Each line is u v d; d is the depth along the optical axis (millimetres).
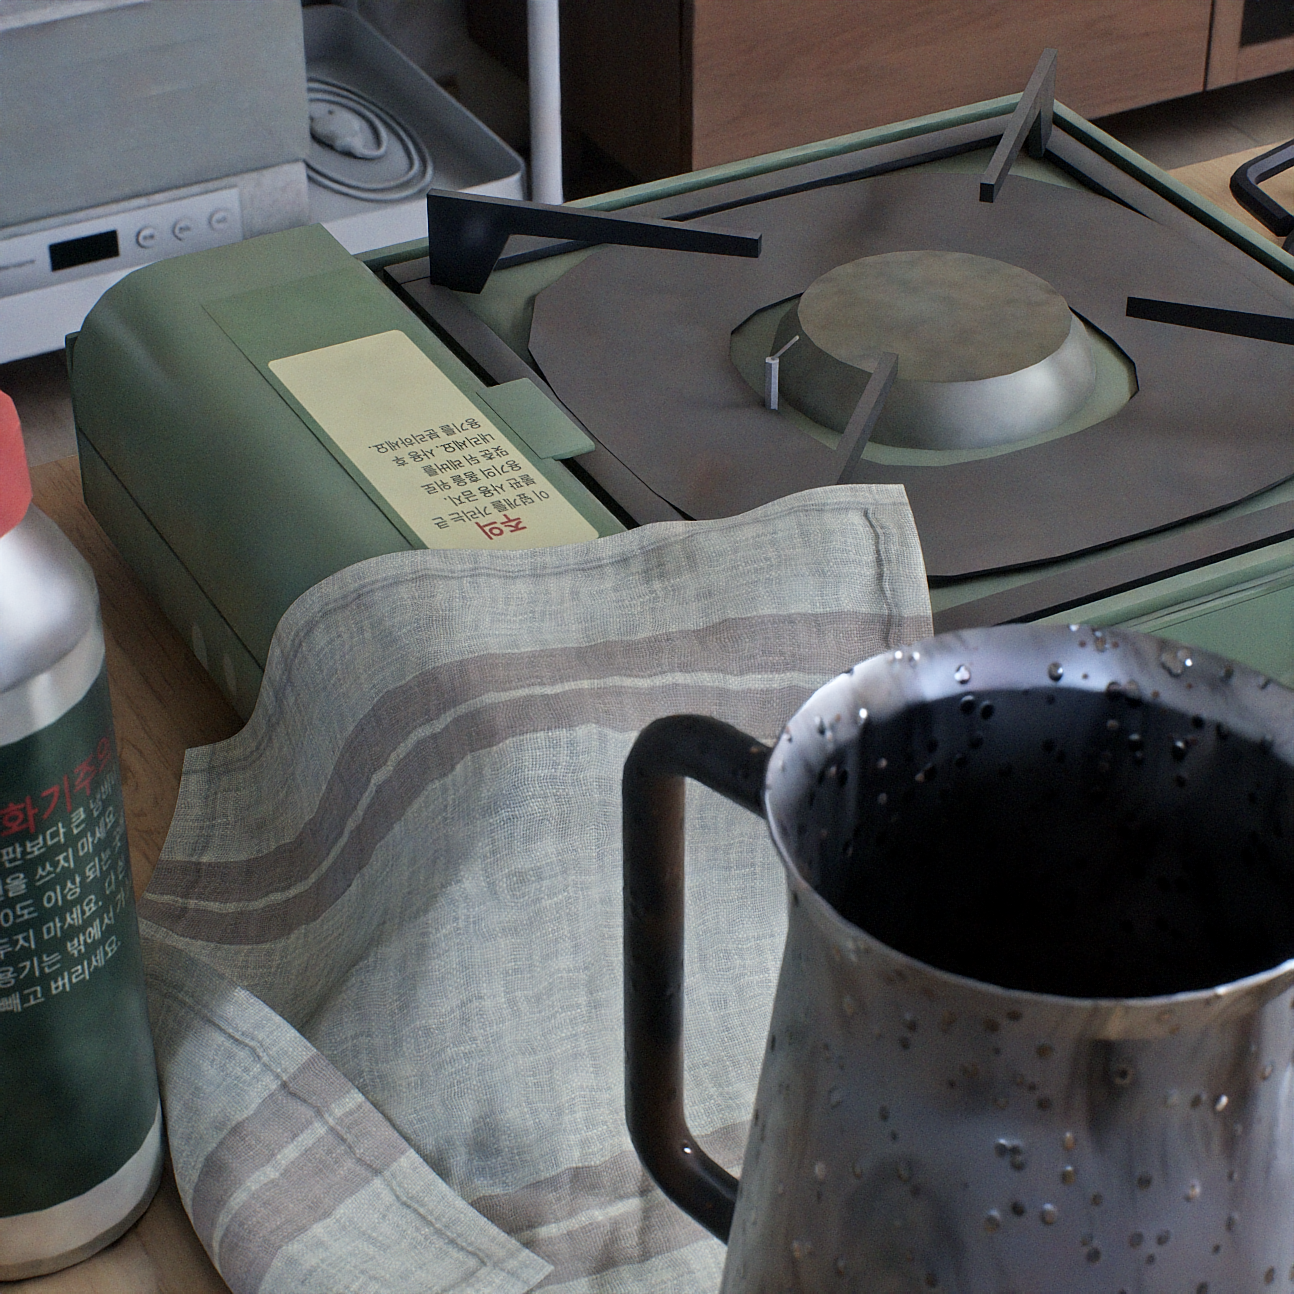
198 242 2300
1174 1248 507
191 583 851
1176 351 886
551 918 712
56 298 2213
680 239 883
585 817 712
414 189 2423
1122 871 578
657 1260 695
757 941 753
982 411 844
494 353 882
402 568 765
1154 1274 508
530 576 760
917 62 2469
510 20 2642
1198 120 2867
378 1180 699
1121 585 786
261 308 874
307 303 877
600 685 720
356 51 2616
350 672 756
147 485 864
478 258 906
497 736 711
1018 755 564
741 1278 561
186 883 804
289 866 793
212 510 823
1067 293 915
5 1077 656
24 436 2412
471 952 705
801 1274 536
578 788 709
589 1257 695
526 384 839
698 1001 741
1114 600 777
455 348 890
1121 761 562
